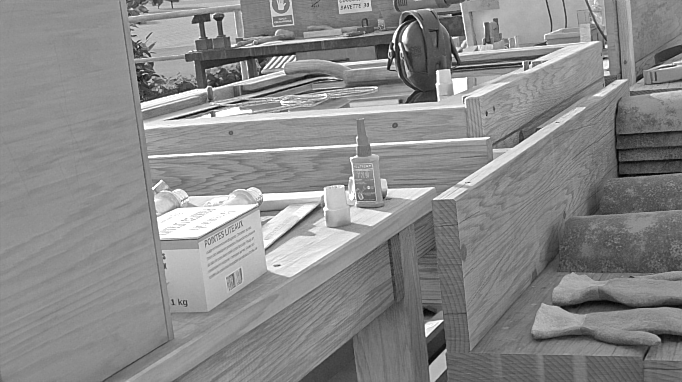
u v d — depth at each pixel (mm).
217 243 1090
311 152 1756
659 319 1237
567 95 2378
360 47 5972
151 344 961
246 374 1112
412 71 2211
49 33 854
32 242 828
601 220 1582
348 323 1334
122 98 936
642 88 2378
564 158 1706
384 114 1906
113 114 924
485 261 1335
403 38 2236
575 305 1403
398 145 1700
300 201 1507
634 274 1507
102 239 905
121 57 936
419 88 2260
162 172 1867
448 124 1866
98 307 897
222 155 1818
